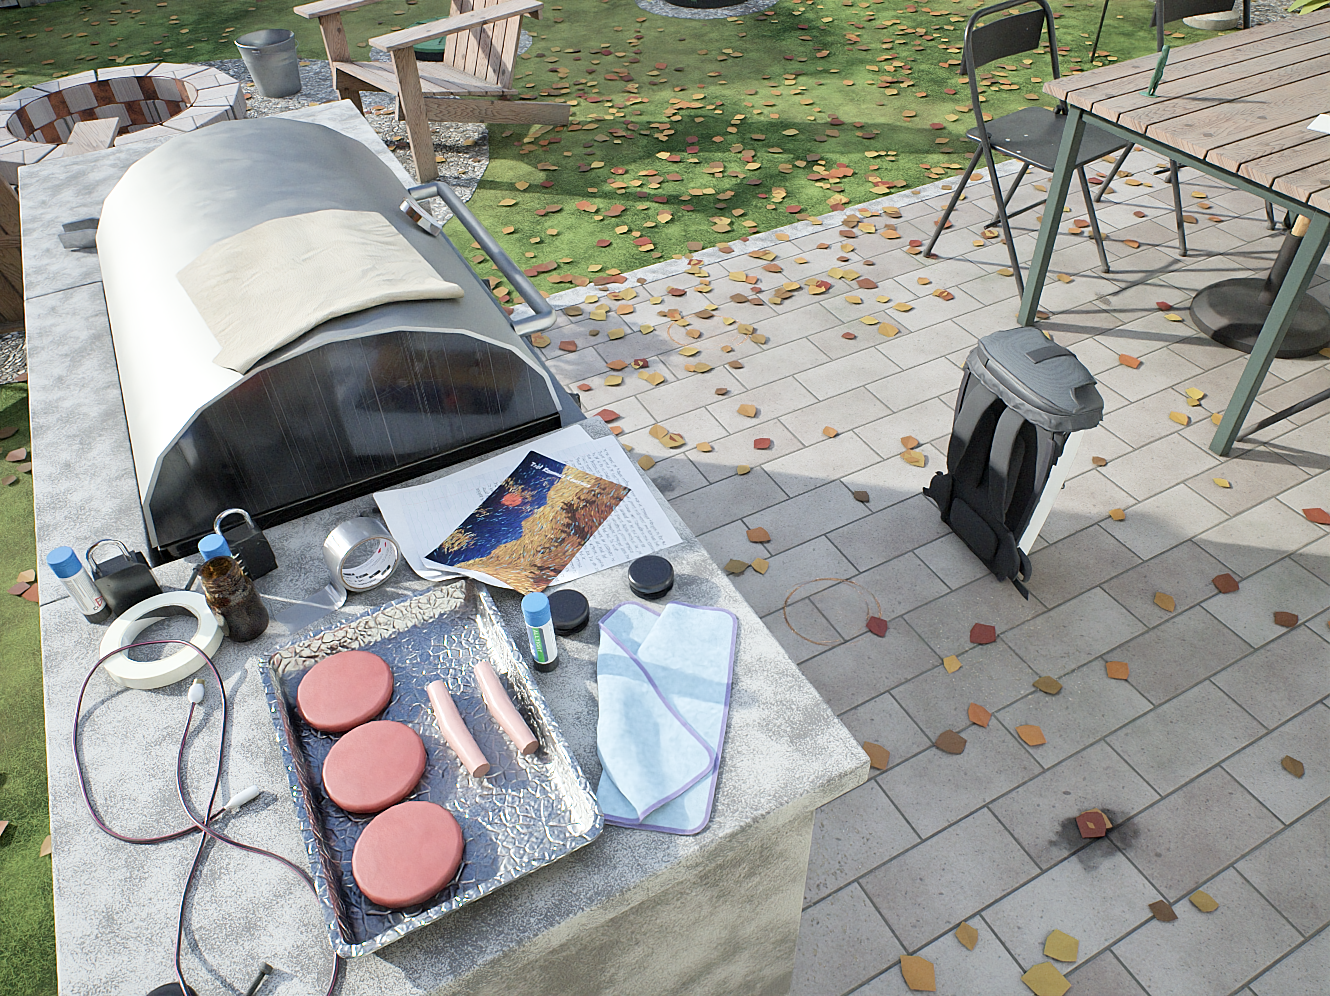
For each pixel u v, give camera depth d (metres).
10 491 2.573
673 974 1.010
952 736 1.912
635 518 1.114
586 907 0.781
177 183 1.378
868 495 2.438
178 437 1.019
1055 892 1.680
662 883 0.816
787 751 0.881
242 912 0.787
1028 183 3.725
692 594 1.026
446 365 1.123
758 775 0.864
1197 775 1.837
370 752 0.871
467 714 0.919
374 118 4.442
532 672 0.957
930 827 1.777
